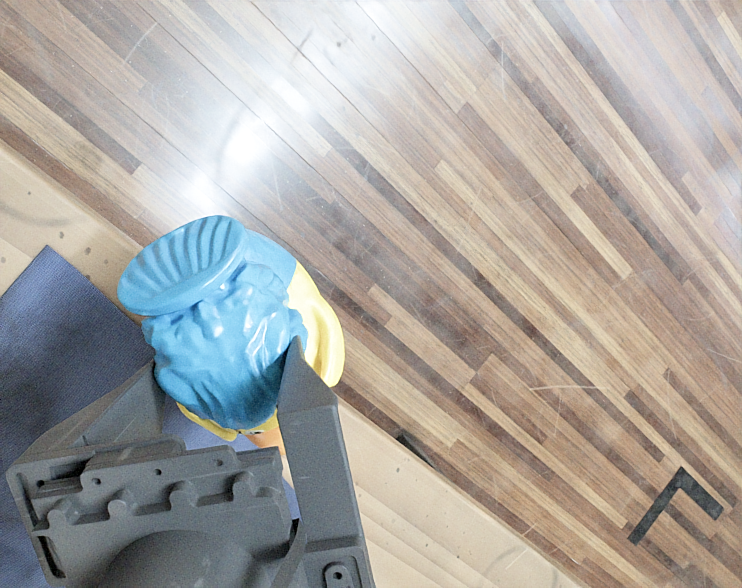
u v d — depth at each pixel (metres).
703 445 1.867
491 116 1.422
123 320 0.409
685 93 1.601
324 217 1.330
